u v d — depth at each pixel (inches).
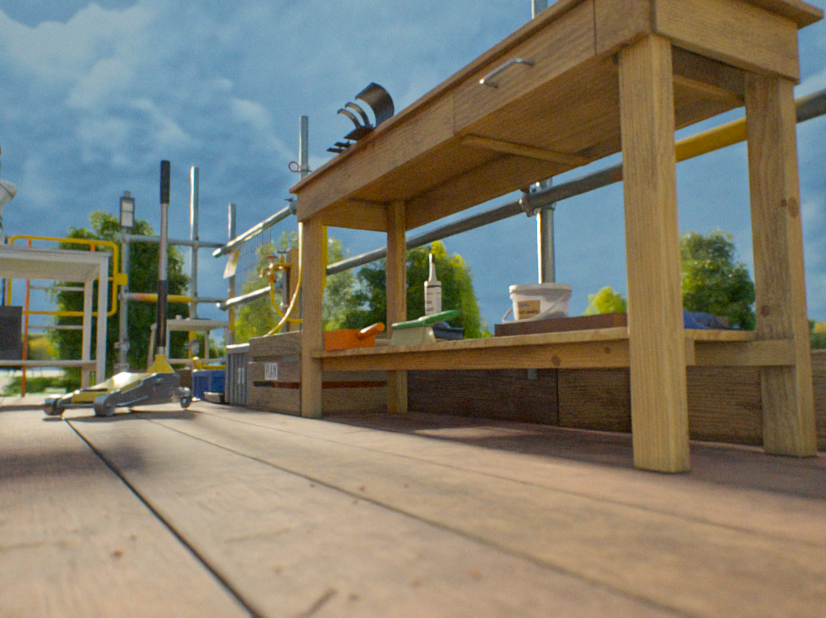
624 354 44.68
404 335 68.52
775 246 47.70
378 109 75.28
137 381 107.00
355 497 32.73
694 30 42.87
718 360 50.28
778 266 47.46
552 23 48.08
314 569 20.90
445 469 41.71
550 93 50.60
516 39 50.88
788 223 47.03
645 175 41.46
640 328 41.36
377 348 72.23
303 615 16.98
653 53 41.40
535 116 55.14
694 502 30.76
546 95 50.95
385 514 28.78
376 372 99.48
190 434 67.71
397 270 96.81
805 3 47.43
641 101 41.95
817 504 30.15
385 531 25.74
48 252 147.44
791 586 18.92
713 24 43.90
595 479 37.33
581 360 48.10
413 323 67.00
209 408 116.52
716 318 50.82
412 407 101.82
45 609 17.72
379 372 99.72
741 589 18.68
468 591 18.67
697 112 55.77
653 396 40.33
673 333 40.21
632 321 41.92
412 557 22.12
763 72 47.13
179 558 22.38
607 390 68.04
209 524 27.28
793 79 48.34
